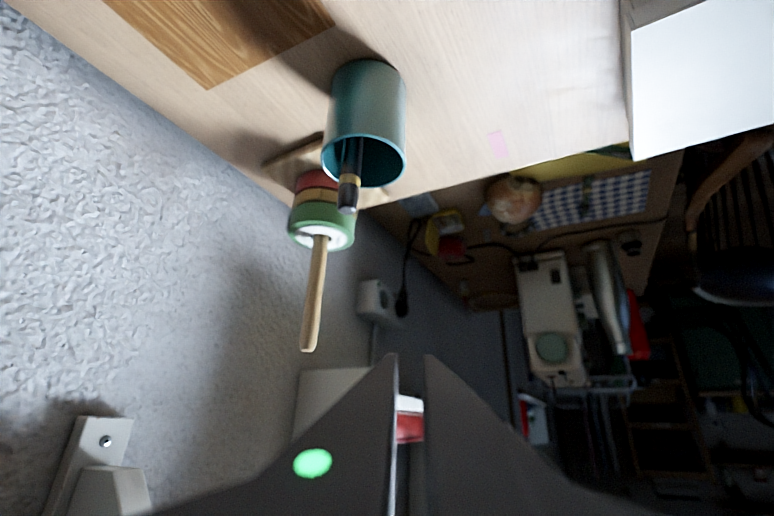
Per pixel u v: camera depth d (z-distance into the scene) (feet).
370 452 0.168
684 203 6.739
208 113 1.279
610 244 2.770
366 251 2.559
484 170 1.526
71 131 1.088
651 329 11.641
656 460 10.486
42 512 0.882
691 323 8.608
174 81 1.162
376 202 1.678
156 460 1.135
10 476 0.854
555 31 0.989
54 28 1.013
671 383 9.897
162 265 1.260
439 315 3.659
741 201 6.641
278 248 1.782
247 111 1.267
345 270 2.277
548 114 1.249
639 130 1.061
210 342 1.370
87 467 0.920
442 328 3.670
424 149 1.419
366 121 0.959
